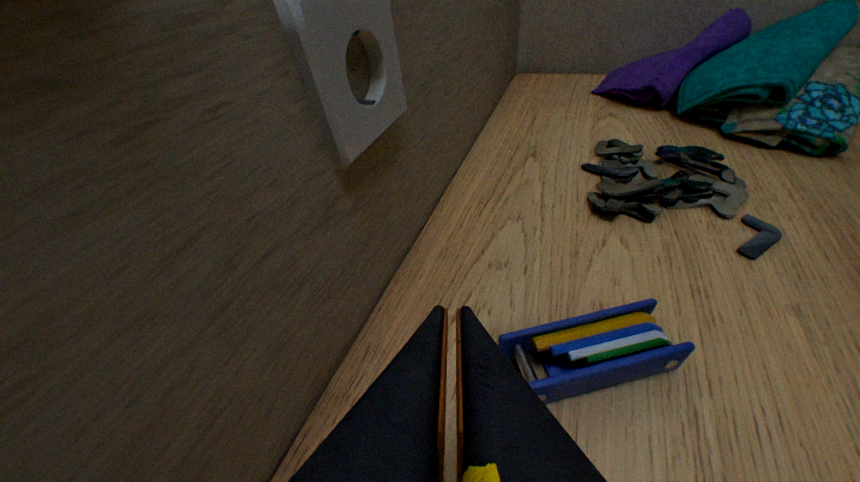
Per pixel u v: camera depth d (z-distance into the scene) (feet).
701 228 0.943
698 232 0.933
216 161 0.413
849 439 0.557
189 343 0.422
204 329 0.438
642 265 0.867
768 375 0.642
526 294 0.836
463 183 1.226
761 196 1.017
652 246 0.912
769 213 0.961
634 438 0.588
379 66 0.666
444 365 0.276
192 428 0.447
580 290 0.829
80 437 0.334
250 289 0.495
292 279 0.574
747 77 1.167
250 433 0.546
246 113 0.439
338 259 0.688
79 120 0.293
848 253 0.832
